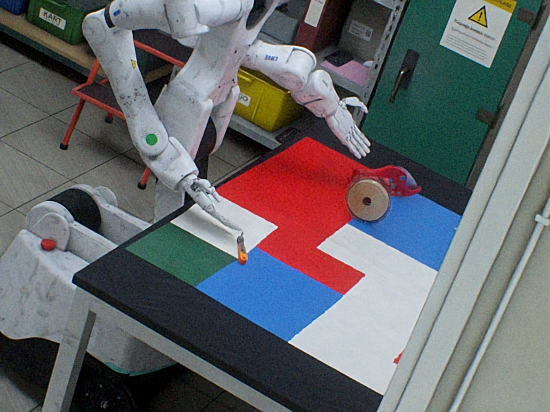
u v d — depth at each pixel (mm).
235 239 3399
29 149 4950
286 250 3429
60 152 5001
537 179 1195
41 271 3685
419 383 1304
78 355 3154
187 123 3458
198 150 3537
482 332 1267
